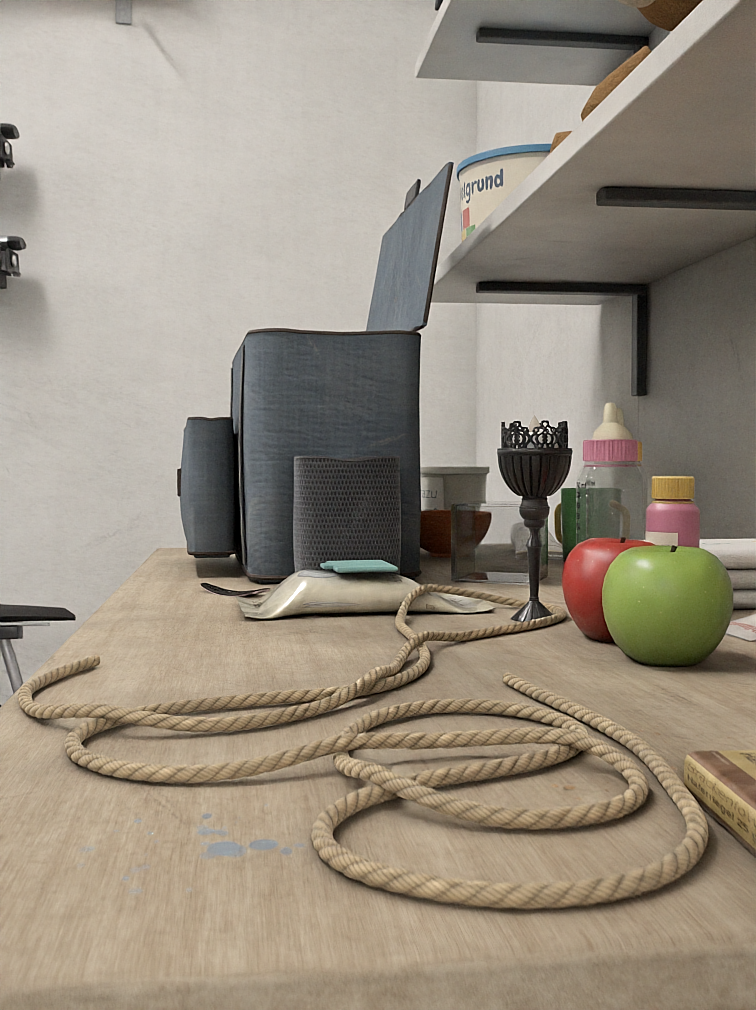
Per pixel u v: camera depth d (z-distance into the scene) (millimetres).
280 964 242
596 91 926
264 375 988
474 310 2294
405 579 817
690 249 1105
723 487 1123
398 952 247
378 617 782
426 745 407
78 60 2169
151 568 1150
